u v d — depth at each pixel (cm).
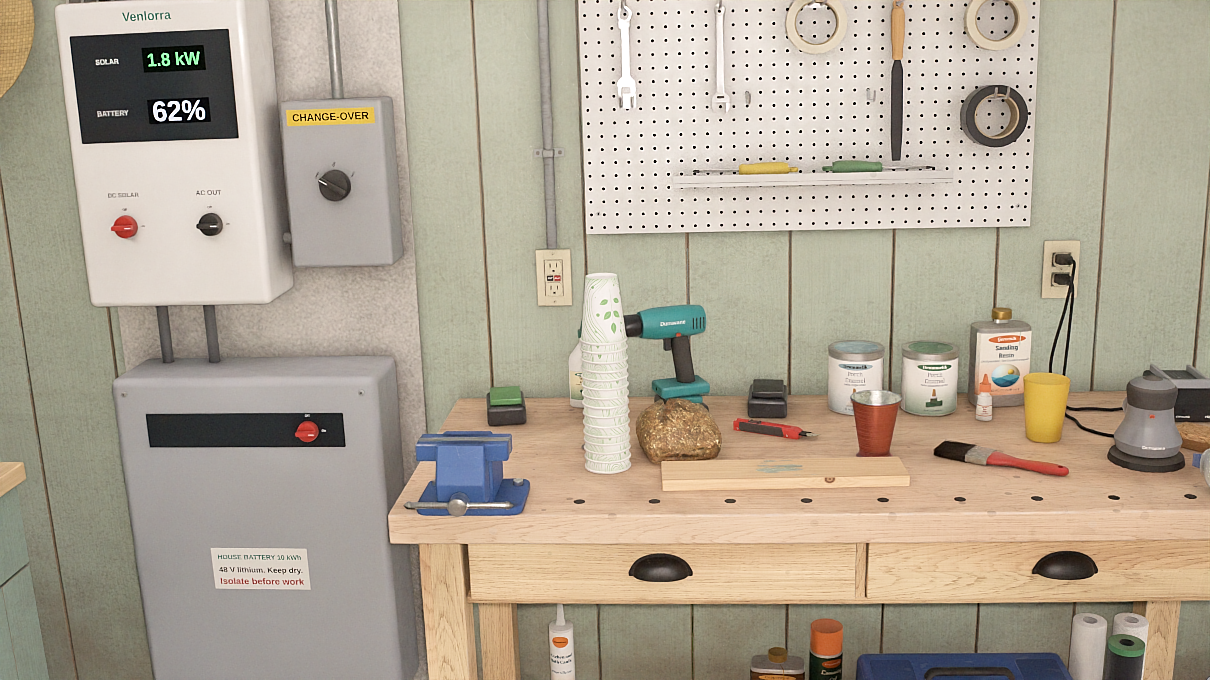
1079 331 236.9
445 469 182.1
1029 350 229.1
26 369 255.2
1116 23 222.3
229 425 233.9
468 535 189.0
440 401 250.0
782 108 228.4
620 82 227.3
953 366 226.0
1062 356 238.3
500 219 239.8
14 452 260.1
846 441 215.4
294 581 241.4
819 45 221.3
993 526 182.4
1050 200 231.1
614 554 194.0
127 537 263.1
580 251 240.2
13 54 232.0
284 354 248.7
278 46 233.4
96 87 221.6
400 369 247.7
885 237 235.2
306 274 244.2
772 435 219.6
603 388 200.2
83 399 255.8
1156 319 235.2
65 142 242.4
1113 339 236.8
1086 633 227.5
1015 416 225.5
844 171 226.0
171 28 218.3
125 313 249.1
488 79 233.3
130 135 223.4
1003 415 226.3
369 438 232.8
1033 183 230.6
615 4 226.0
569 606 259.3
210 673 248.2
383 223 230.5
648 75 228.7
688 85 228.6
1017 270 234.9
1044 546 188.5
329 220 231.1
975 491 190.4
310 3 231.0
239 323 247.8
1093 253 233.0
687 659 260.3
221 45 218.1
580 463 209.1
